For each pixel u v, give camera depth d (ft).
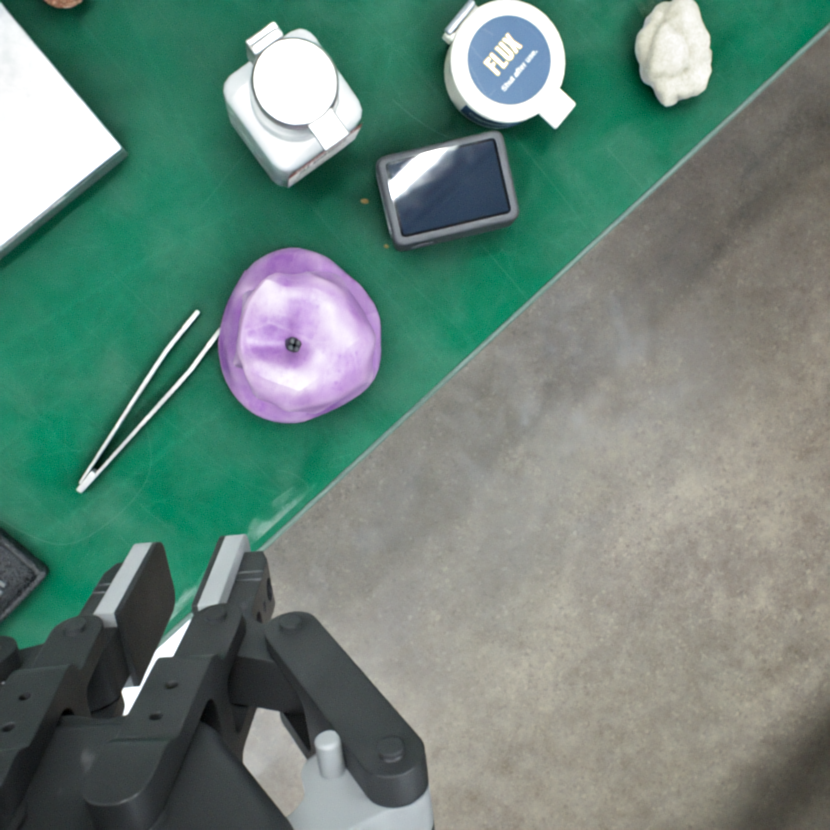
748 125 4.358
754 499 4.624
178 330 1.681
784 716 4.816
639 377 4.448
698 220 4.385
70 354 1.659
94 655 0.659
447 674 4.509
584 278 4.341
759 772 4.839
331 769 0.539
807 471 4.646
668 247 4.381
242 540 0.795
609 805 4.736
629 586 4.588
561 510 4.481
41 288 1.637
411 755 0.519
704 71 1.682
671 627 4.652
